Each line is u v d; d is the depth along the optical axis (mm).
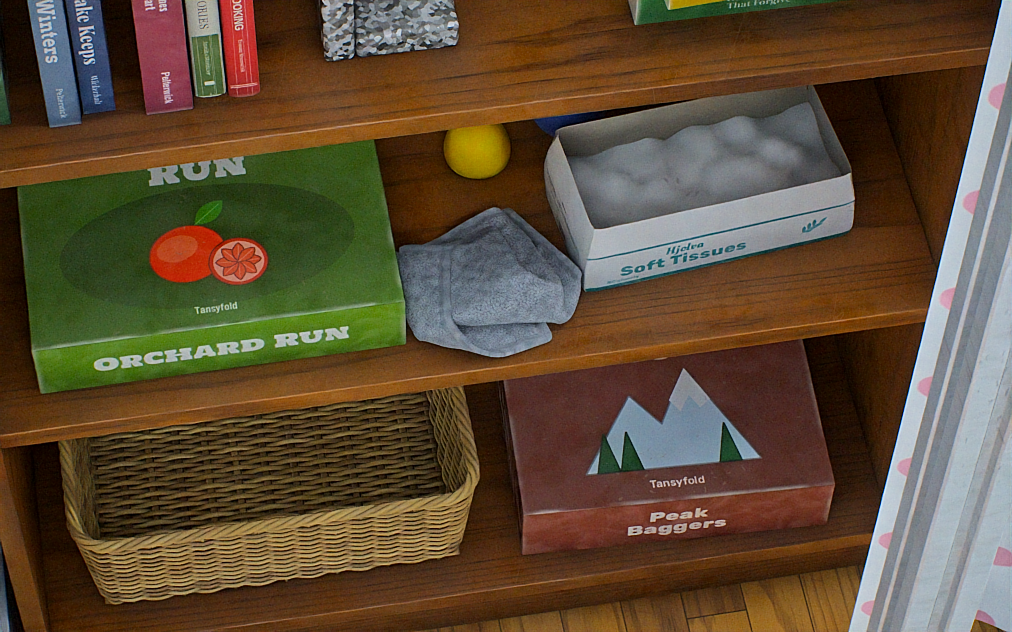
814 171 2232
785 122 2260
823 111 2217
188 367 2136
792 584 2549
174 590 2417
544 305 2149
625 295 2195
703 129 2243
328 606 2427
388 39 1901
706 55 1921
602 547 2466
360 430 2528
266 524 2325
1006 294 1150
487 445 2527
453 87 1900
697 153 2236
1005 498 1295
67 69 1828
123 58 1912
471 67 1911
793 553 2482
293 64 1910
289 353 2144
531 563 2455
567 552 2463
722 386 2485
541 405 2470
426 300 2160
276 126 1878
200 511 2474
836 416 2552
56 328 2094
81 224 2153
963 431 1236
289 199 2170
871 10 1949
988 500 1294
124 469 2499
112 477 2494
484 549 2463
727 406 2472
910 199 2256
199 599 2428
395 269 2132
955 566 1361
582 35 1930
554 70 1910
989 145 1155
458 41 1925
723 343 2180
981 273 1179
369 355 2157
